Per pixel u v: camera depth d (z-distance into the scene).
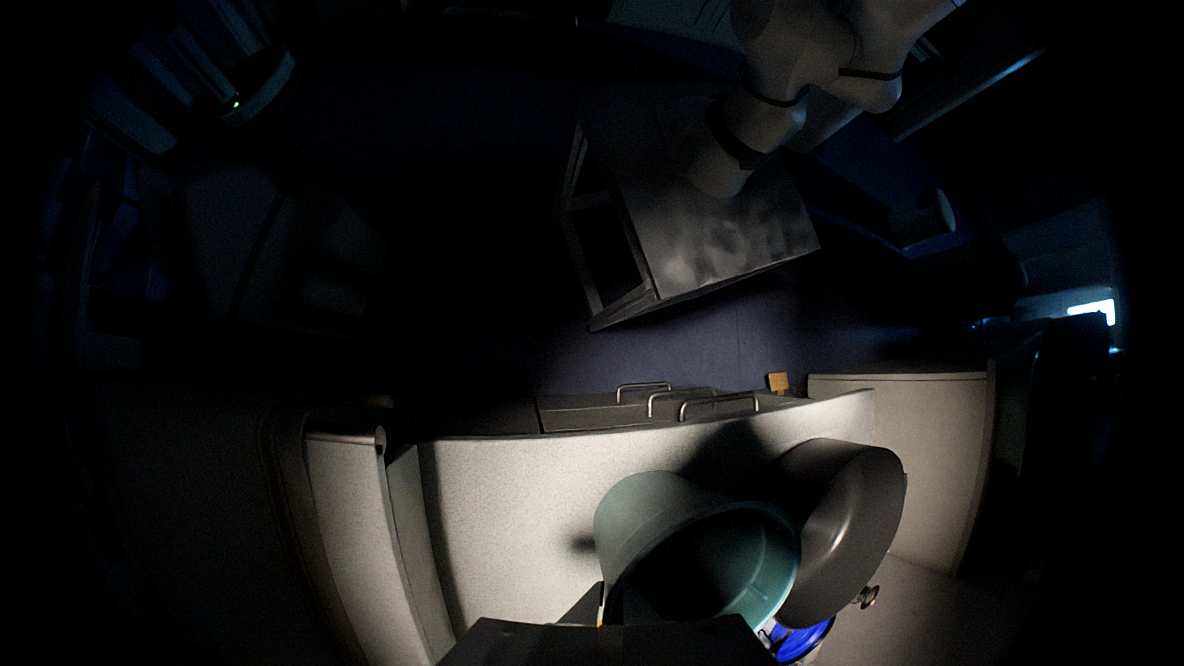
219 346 0.940
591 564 0.327
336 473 0.209
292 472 0.197
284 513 0.192
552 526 0.327
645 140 0.562
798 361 1.279
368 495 0.211
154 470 0.156
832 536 0.357
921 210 1.208
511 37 1.233
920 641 0.221
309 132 1.086
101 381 0.139
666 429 0.355
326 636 0.178
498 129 1.201
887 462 0.294
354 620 0.190
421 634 0.205
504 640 0.105
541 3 1.315
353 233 0.818
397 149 1.138
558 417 0.621
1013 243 1.581
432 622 0.240
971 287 1.008
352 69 1.141
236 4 0.519
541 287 1.161
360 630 0.189
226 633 0.135
